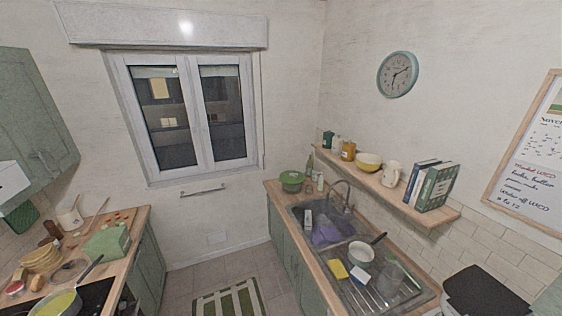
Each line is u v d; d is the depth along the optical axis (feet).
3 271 3.596
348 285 3.563
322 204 5.926
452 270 3.230
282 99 5.883
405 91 3.420
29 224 3.989
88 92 4.254
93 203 5.174
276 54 5.314
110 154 4.866
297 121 6.363
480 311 2.247
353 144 4.470
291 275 5.771
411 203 3.074
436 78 3.034
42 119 3.709
